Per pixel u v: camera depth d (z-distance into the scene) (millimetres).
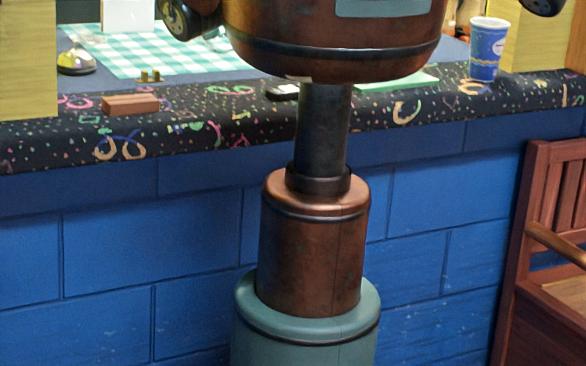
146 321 2179
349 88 1775
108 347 2155
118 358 2179
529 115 2526
